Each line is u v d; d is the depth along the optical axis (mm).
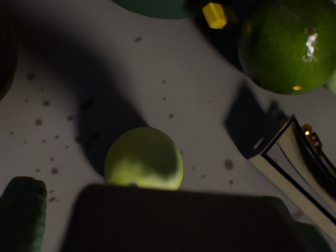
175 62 257
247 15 233
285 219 68
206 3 236
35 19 245
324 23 213
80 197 69
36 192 150
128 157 208
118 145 213
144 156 207
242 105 260
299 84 225
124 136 216
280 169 233
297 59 216
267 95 265
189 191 74
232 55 266
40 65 240
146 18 260
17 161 226
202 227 62
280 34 215
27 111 233
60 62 243
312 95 272
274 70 222
